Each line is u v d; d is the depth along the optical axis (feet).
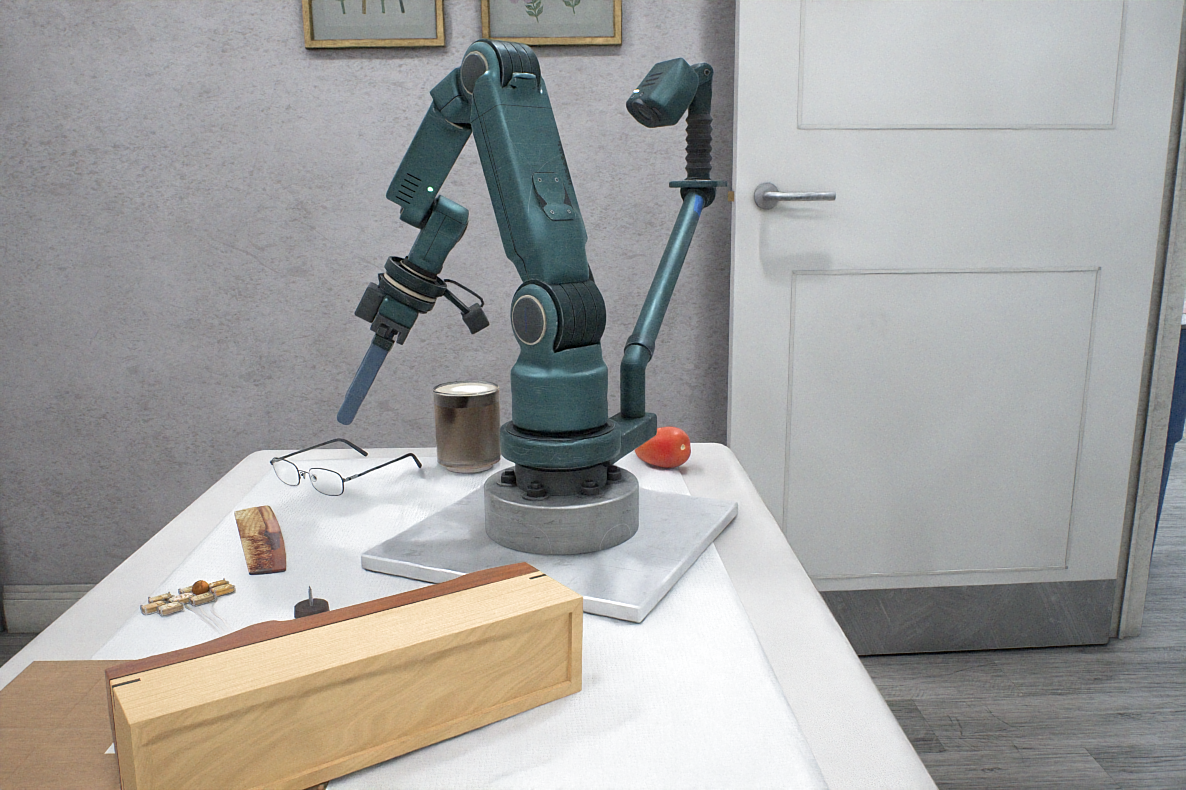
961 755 5.781
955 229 6.302
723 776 1.797
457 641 1.883
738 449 6.561
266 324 7.046
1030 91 6.125
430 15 6.564
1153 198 6.335
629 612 2.425
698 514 3.075
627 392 3.133
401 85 6.685
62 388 7.117
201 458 7.268
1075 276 6.425
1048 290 6.436
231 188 6.816
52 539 7.388
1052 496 6.785
